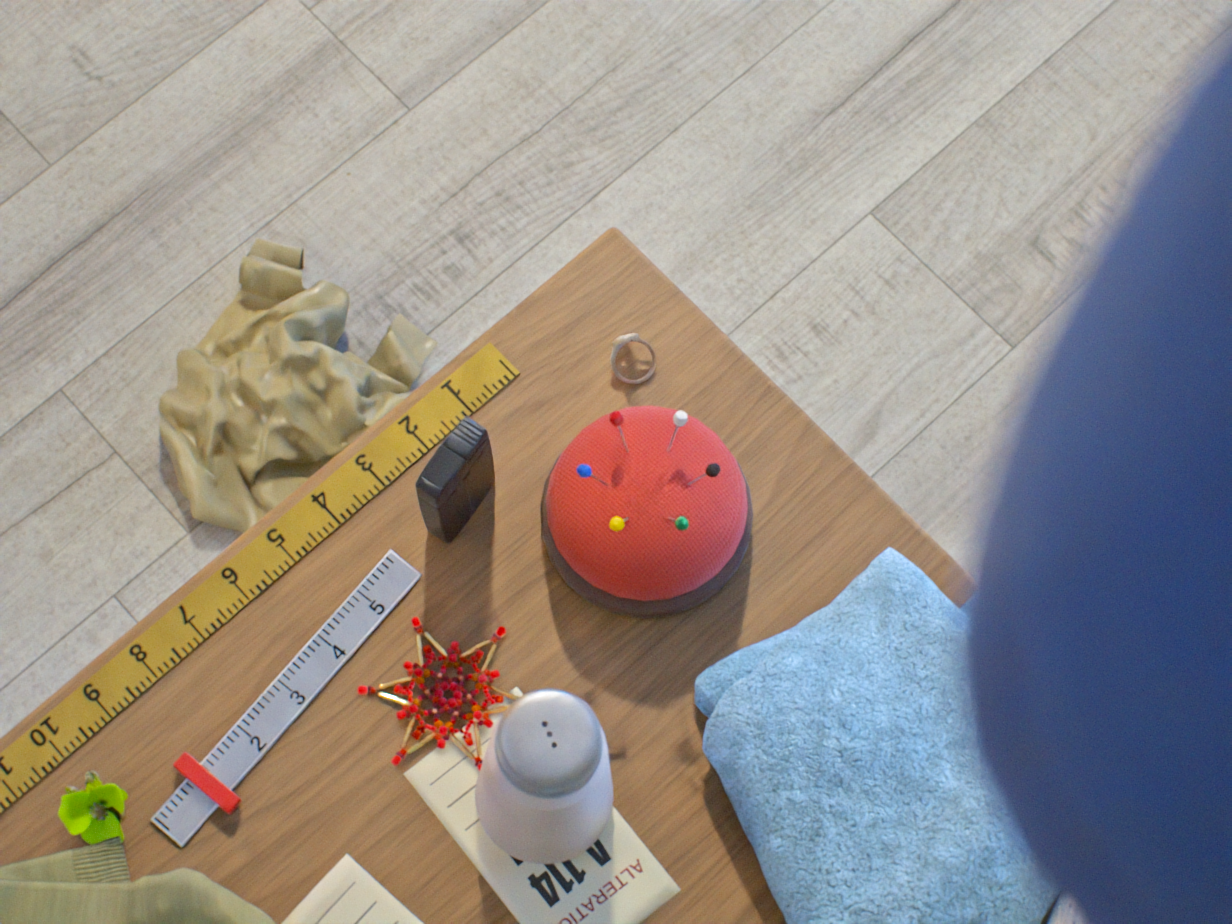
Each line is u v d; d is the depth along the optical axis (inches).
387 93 77.57
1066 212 76.32
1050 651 4.82
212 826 34.92
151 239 75.53
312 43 78.22
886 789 33.61
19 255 75.27
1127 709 4.50
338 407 70.93
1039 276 75.48
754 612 36.24
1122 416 4.45
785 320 74.79
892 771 33.67
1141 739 4.49
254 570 36.31
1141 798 4.61
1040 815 5.25
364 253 75.44
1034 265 75.62
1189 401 4.13
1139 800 4.62
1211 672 4.18
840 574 36.48
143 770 35.21
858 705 34.08
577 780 31.13
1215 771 4.28
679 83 77.85
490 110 77.38
